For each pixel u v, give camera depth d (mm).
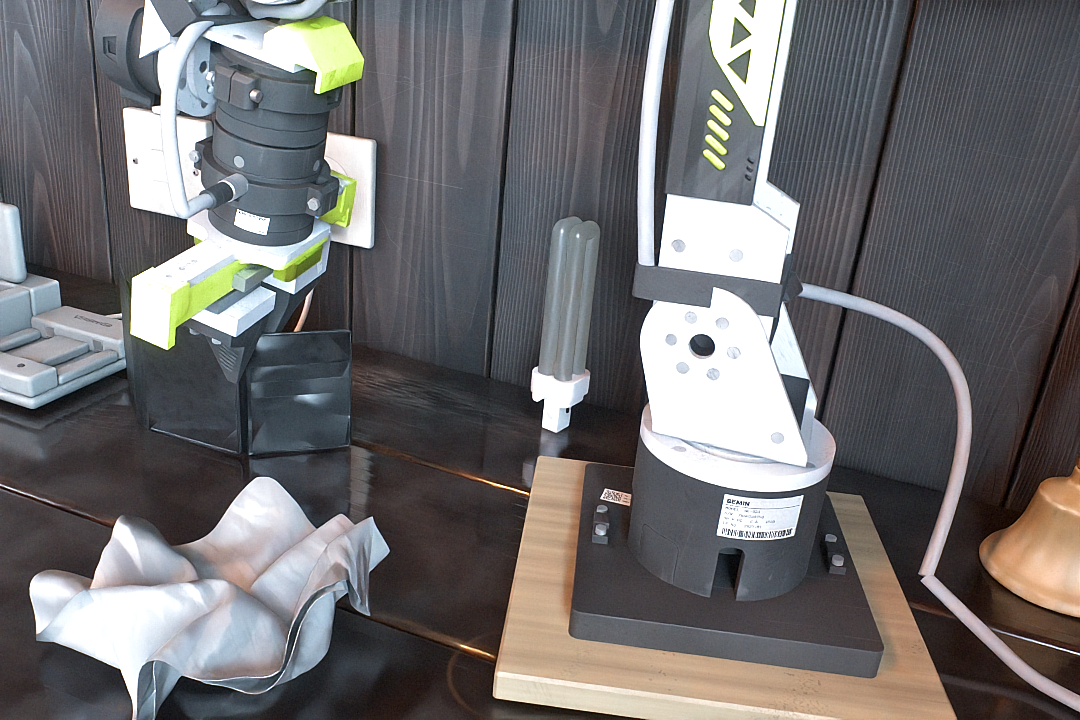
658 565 462
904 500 620
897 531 583
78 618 393
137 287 453
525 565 488
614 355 702
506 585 499
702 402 433
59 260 886
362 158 715
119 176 824
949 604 479
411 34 678
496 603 484
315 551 461
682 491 440
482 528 546
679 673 423
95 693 404
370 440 630
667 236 417
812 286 477
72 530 509
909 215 593
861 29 569
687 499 440
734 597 454
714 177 398
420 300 749
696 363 427
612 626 434
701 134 393
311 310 793
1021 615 515
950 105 564
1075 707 445
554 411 658
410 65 686
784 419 423
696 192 402
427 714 410
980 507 620
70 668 416
